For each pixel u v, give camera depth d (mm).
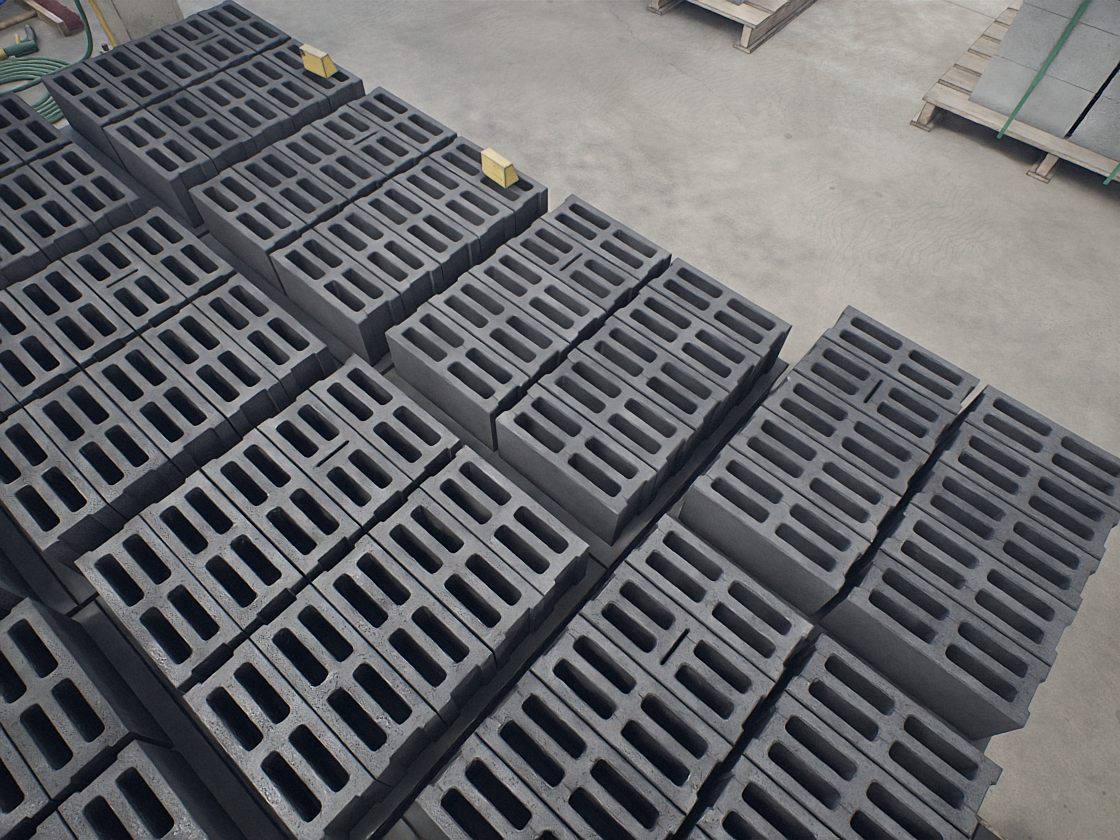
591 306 1875
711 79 3050
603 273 1983
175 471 1620
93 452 1628
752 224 2548
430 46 3126
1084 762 1594
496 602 1427
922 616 1438
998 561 1511
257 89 2365
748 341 1825
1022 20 2508
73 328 1841
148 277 1889
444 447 1623
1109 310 2367
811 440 1664
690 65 3105
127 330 1783
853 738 1306
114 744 1265
